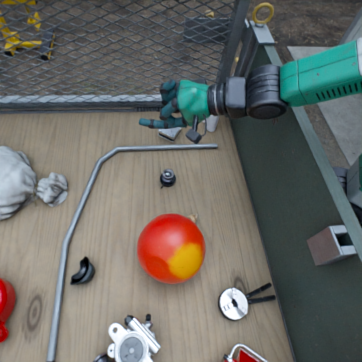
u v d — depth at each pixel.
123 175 0.762
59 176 0.698
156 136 0.849
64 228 0.666
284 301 0.586
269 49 0.625
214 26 0.718
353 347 0.387
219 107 0.471
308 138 0.482
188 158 0.812
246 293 0.617
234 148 0.847
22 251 0.629
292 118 0.522
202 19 0.699
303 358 0.520
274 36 2.210
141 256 0.541
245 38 0.706
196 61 1.957
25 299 0.576
